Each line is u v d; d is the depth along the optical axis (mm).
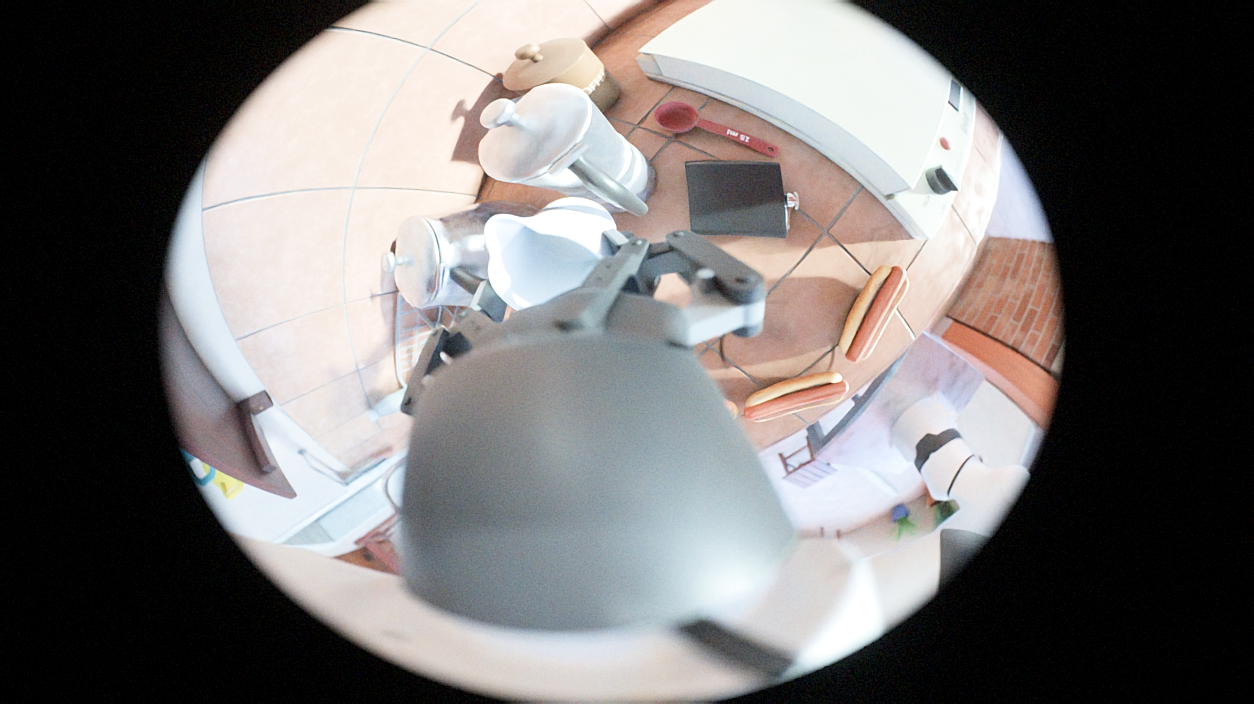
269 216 68
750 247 226
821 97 82
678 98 178
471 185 295
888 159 83
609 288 76
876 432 302
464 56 91
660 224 252
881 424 294
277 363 152
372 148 128
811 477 1163
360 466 484
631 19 108
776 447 1218
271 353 138
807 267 208
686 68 125
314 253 154
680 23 74
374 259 248
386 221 224
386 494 360
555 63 116
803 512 1609
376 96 73
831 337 219
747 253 229
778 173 167
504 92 179
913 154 63
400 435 647
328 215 142
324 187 113
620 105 204
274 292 119
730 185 192
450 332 114
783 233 190
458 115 172
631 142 223
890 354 188
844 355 217
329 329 235
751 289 62
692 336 72
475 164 266
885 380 283
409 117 128
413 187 219
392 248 225
